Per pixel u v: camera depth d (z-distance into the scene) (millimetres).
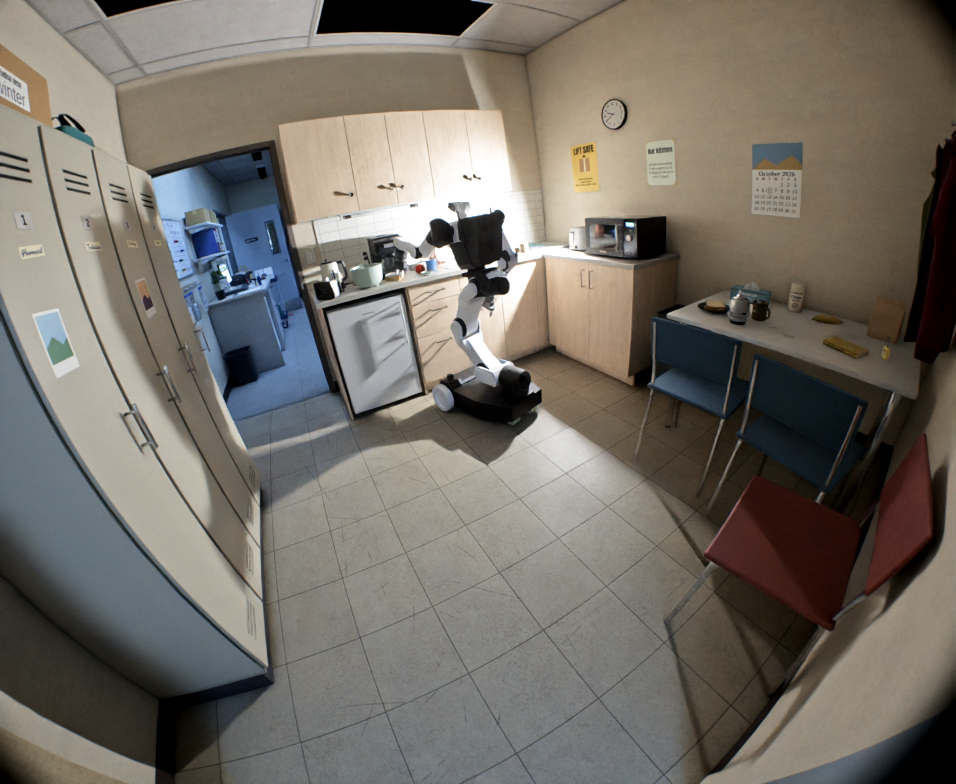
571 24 2120
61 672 458
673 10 1470
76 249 623
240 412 2929
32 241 456
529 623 1084
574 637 1001
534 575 1268
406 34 2130
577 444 1973
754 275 1762
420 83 2489
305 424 2608
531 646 1002
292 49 1991
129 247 939
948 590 189
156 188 2329
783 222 1493
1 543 428
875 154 923
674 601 1022
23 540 457
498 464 1932
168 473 866
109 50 1186
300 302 6689
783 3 942
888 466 1059
